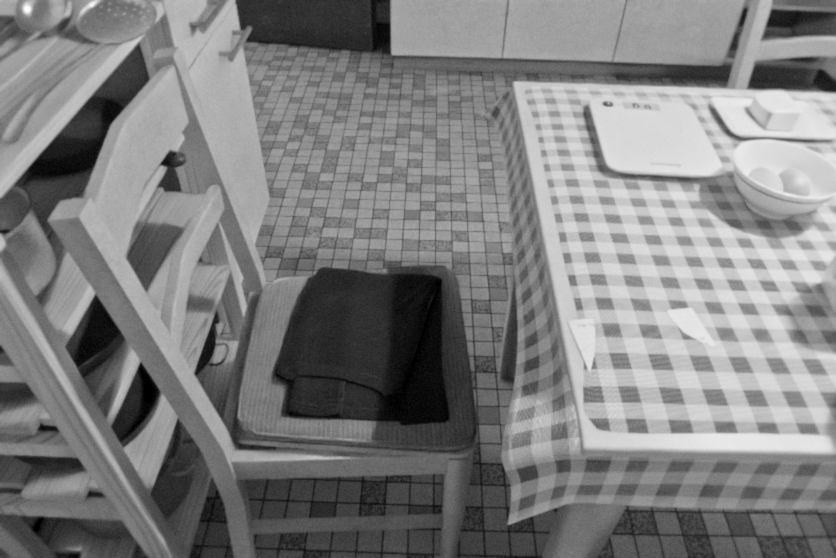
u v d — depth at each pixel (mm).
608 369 626
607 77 2831
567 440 579
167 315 790
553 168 898
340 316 1037
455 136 2418
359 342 1006
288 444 923
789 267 749
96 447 811
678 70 2815
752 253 767
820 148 958
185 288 867
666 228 800
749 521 1290
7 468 980
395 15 2621
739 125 990
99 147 946
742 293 714
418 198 2113
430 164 2269
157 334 720
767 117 968
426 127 2465
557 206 831
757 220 817
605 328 668
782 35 2972
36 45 835
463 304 1747
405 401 935
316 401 934
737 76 1518
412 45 2709
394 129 2449
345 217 2029
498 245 1938
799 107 1037
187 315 1234
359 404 937
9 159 626
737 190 868
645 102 1017
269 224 1996
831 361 639
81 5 947
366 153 2316
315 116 2516
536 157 922
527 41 2684
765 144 851
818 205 771
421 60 2817
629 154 897
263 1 2897
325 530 1084
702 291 715
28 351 676
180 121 891
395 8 2601
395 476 1356
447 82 2761
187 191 1288
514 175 983
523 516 606
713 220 815
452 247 1927
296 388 943
